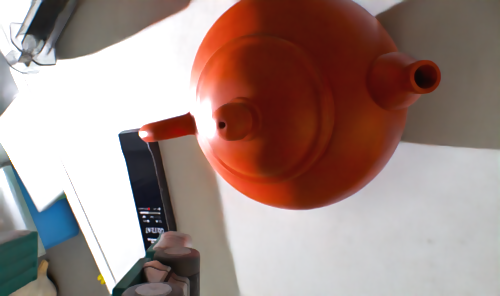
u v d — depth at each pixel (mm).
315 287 203
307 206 141
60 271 573
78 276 554
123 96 242
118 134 239
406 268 177
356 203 183
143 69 230
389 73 113
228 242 225
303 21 123
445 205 164
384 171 174
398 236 176
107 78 246
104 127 256
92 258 529
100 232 280
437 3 151
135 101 238
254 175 131
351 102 120
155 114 232
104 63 245
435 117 159
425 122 161
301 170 125
